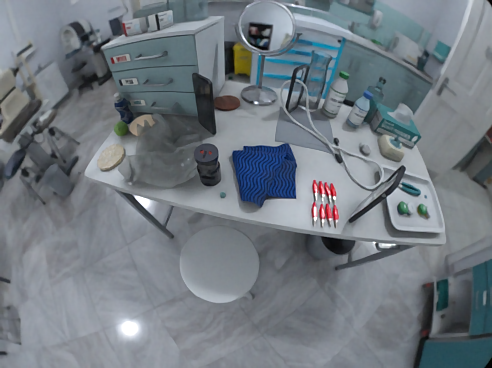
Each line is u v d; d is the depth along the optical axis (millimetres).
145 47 335
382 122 504
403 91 1451
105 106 1906
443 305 572
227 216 376
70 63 2207
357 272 952
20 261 757
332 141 498
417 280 847
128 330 723
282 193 395
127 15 1691
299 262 1010
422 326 617
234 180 416
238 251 626
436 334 426
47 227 1000
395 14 1013
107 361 560
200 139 484
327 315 819
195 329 783
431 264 892
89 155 1437
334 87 476
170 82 424
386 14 1081
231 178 418
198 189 401
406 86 1381
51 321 588
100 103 1965
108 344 637
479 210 1122
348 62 1482
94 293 811
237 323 815
